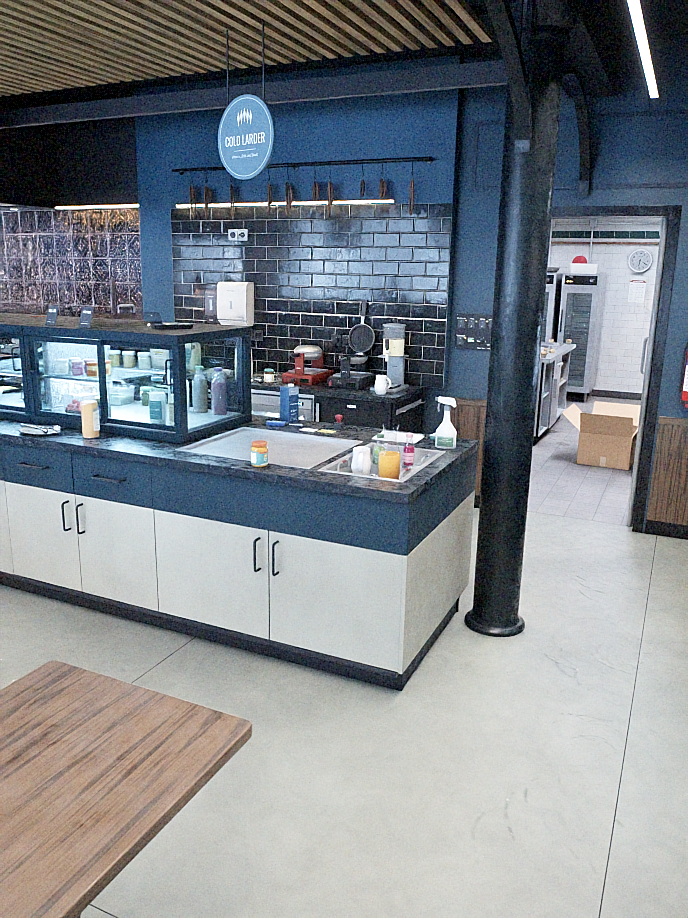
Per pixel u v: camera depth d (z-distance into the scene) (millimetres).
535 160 3075
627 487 6132
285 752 2694
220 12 2980
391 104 5055
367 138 5177
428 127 4985
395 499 2805
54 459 3550
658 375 4794
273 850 2234
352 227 5360
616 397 10538
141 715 1632
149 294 6256
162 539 3375
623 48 4477
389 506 2845
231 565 3238
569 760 2675
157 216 6053
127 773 1443
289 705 2986
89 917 1985
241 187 5674
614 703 3037
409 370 5414
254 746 2724
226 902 2044
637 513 5040
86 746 1521
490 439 3428
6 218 6875
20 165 6144
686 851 2252
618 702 3044
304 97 4177
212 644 3457
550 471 6582
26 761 1470
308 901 2054
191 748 1523
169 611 3454
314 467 3124
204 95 4437
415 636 3093
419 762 2652
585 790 2519
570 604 3944
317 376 5420
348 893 2083
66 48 3485
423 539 3029
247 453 3386
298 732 2812
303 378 5369
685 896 2086
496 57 4791
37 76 4025
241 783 2525
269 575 3164
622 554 4662
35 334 3732
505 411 3350
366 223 5308
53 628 3575
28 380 3828
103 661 3287
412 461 3364
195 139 5751
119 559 3517
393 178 5162
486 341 5215
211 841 2264
